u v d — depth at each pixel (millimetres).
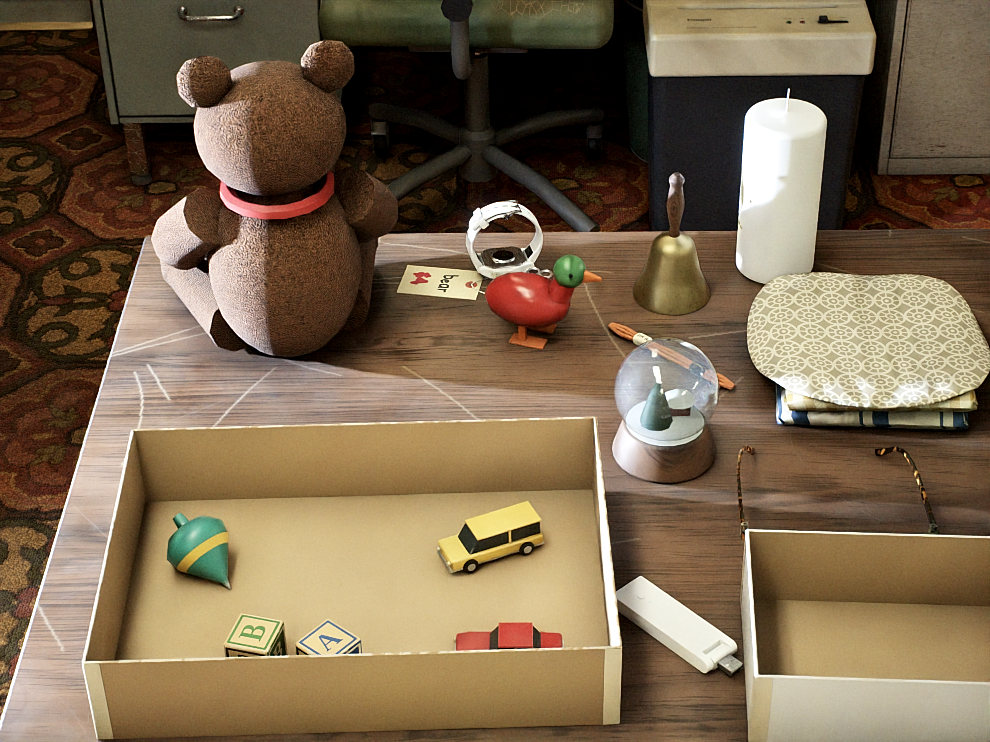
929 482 1441
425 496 1434
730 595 1344
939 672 1277
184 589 1355
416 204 3206
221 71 1426
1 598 2439
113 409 1531
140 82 3127
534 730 1244
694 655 1282
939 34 3102
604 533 1313
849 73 2809
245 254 1484
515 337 1599
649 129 3007
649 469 1440
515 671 1215
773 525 1404
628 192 3226
